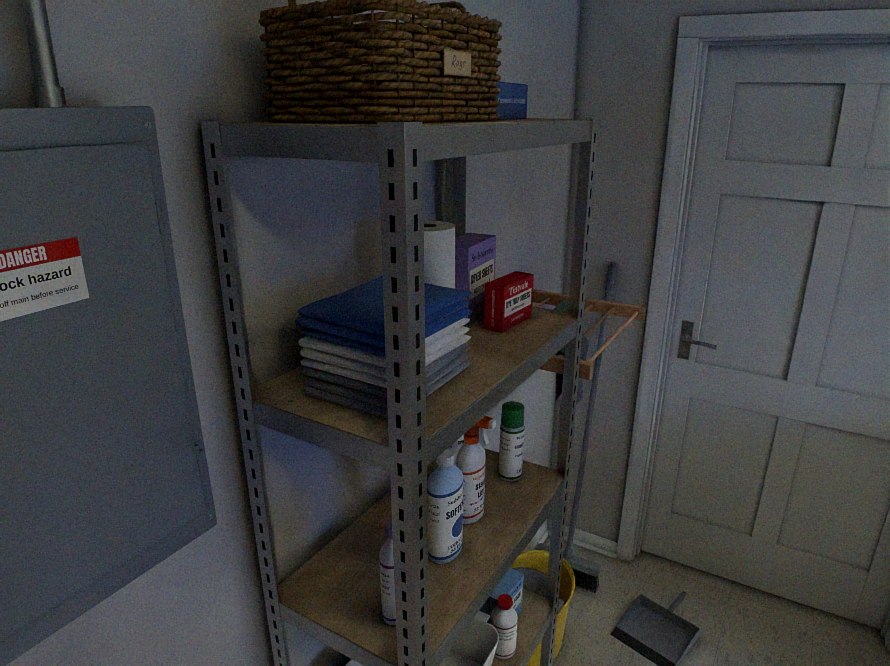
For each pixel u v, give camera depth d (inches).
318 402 38.11
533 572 83.53
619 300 89.12
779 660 82.02
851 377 79.23
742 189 78.99
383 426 35.26
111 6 28.91
